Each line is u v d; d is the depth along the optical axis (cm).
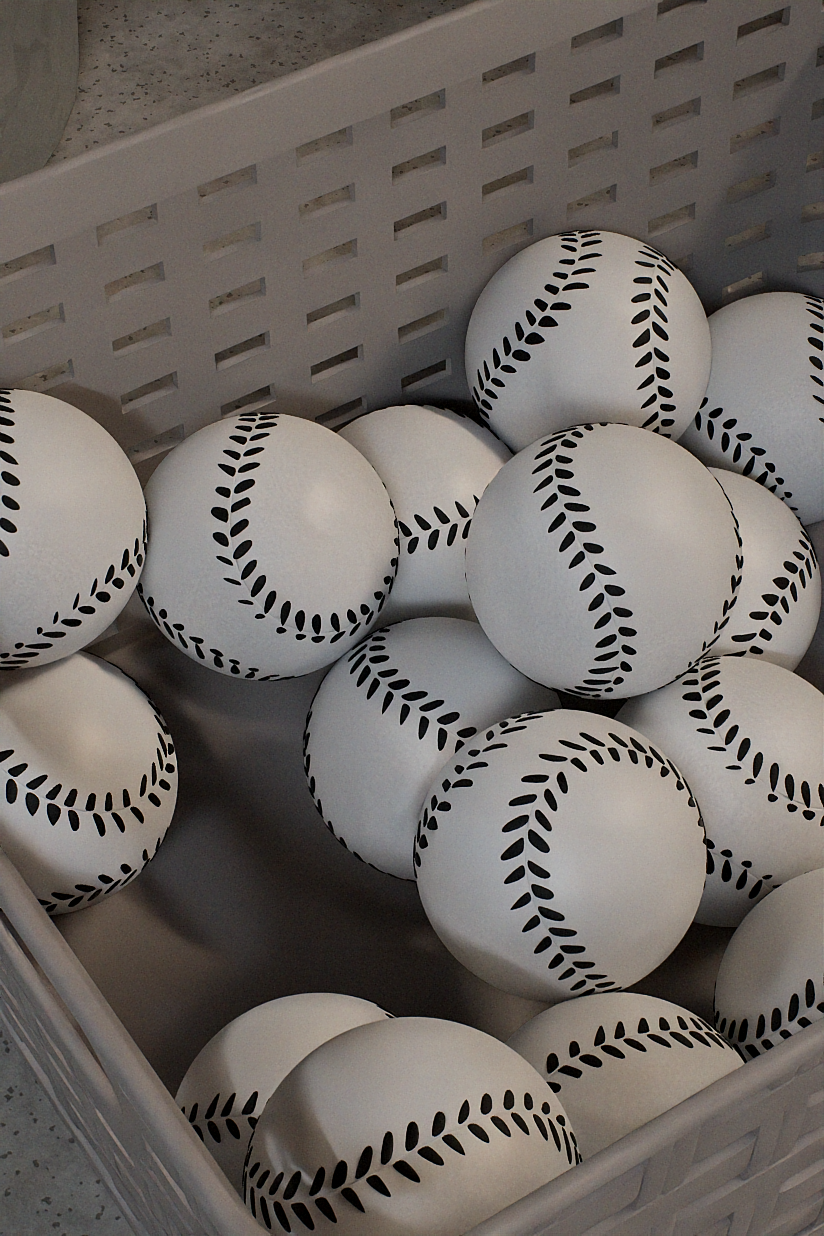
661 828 60.9
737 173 80.3
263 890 71.0
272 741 74.6
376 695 66.9
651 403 72.5
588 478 64.2
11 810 65.4
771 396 75.3
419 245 74.4
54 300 67.7
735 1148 51.7
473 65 71.3
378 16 99.9
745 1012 62.4
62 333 68.5
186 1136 46.9
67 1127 66.1
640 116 76.4
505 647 66.1
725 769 65.4
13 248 65.9
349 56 69.1
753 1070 47.8
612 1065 58.9
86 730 66.0
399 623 69.3
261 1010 61.0
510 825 60.3
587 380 71.8
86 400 70.5
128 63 97.7
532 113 73.8
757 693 66.5
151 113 95.7
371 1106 52.0
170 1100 48.1
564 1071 59.1
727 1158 51.6
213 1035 67.9
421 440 72.7
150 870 71.5
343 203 71.8
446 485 72.0
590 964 60.8
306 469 66.6
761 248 83.1
